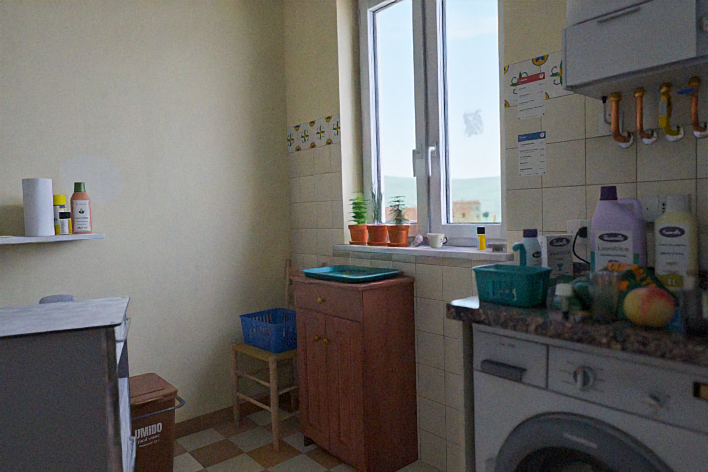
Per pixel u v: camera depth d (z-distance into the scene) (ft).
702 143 4.260
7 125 6.508
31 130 6.685
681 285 4.118
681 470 2.922
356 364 6.454
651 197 4.503
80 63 7.064
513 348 3.768
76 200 6.447
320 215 8.691
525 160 5.564
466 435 4.092
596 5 4.072
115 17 7.362
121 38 7.421
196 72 8.198
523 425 3.642
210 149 8.379
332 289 6.774
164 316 7.906
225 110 8.551
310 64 8.693
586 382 3.280
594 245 4.575
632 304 2.995
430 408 6.900
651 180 4.584
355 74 8.325
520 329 3.464
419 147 7.274
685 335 2.796
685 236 4.081
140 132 7.622
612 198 4.502
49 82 6.815
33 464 3.805
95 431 3.968
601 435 3.167
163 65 7.839
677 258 4.128
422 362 6.972
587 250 5.079
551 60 5.268
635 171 4.686
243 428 8.363
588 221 4.959
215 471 6.988
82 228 6.490
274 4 9.168
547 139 5.351
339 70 8.094
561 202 5.266
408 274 7.092
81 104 7.079
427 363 6.899
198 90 8.225
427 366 6.902
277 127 9.249
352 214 8.325
